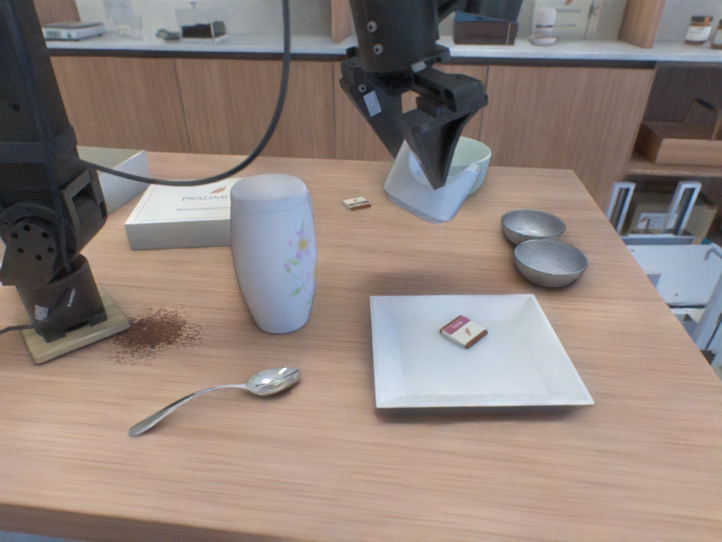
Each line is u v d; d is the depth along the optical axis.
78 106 1.952
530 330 0.461
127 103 1.921
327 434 0.369
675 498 0.325
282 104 0.285
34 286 0.409
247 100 1.859
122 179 0.716
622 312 0.501
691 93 2.017
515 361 0.432
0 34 0.321
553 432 0.371
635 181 2.237
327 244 0.622
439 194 0.411
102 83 1.890
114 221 0.677
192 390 0.407
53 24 1.897
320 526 0.309
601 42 1.848
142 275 0.559
